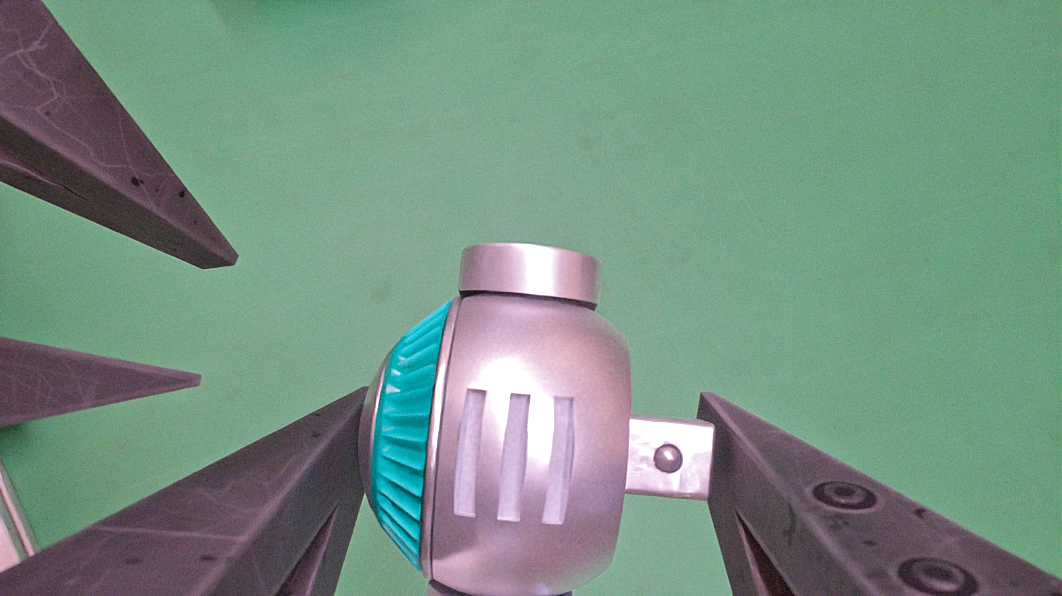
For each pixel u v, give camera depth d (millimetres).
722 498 109
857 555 76
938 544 77
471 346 95
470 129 577
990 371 544
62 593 68
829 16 610
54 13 591
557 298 104
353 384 528
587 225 561
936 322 551
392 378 99
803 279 556
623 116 584
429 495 92
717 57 599
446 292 546
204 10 595
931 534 79
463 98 584
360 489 114
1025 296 558
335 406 109
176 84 579
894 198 574
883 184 576
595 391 94
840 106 591
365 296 543
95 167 94
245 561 77
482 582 96
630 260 556
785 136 584
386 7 601
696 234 562
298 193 561
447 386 93
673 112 586
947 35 609
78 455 511
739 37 603
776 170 577
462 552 93
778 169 577
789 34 605
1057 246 568
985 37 610
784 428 529
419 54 592
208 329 534
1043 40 611
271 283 544
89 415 518
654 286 552
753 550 101
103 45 585
